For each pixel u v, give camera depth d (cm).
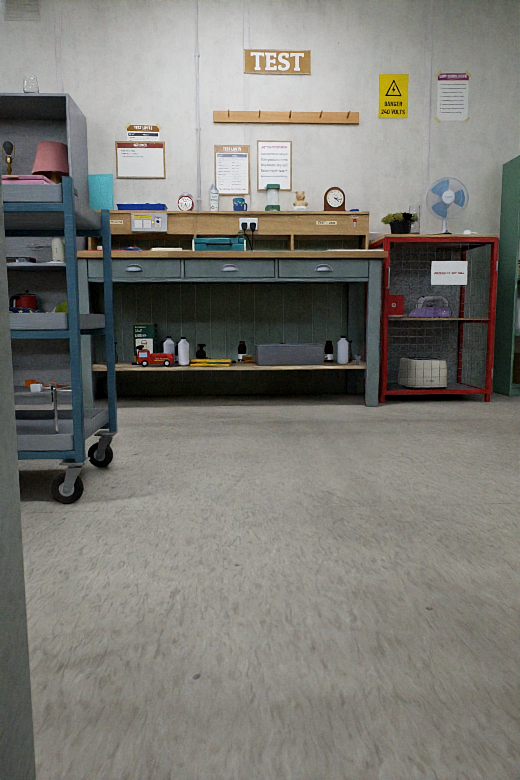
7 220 169.7
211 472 189.1
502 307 379.2
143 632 92.3
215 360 337.8
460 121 372.3
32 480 180.5
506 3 364.7
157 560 119.9
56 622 95.4
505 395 376.2
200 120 364.7
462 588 106.8
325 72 364.7
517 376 375.7
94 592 105.9
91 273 313.5
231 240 323.5
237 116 363.6
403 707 74.1
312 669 82.3
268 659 84.8
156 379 383.4
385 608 99.6
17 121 358.8
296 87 365.0
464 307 387.1
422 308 363.5
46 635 91.5
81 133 349.2
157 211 349.8
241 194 370.7
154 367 326.5
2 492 19.9
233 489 170.0
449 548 125.5
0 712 19.5
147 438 244.1
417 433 252.2
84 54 356.7
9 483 20.5
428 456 209.8
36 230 186.6
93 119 361.6
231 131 366.4
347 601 102.1
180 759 65.5
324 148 370.4
